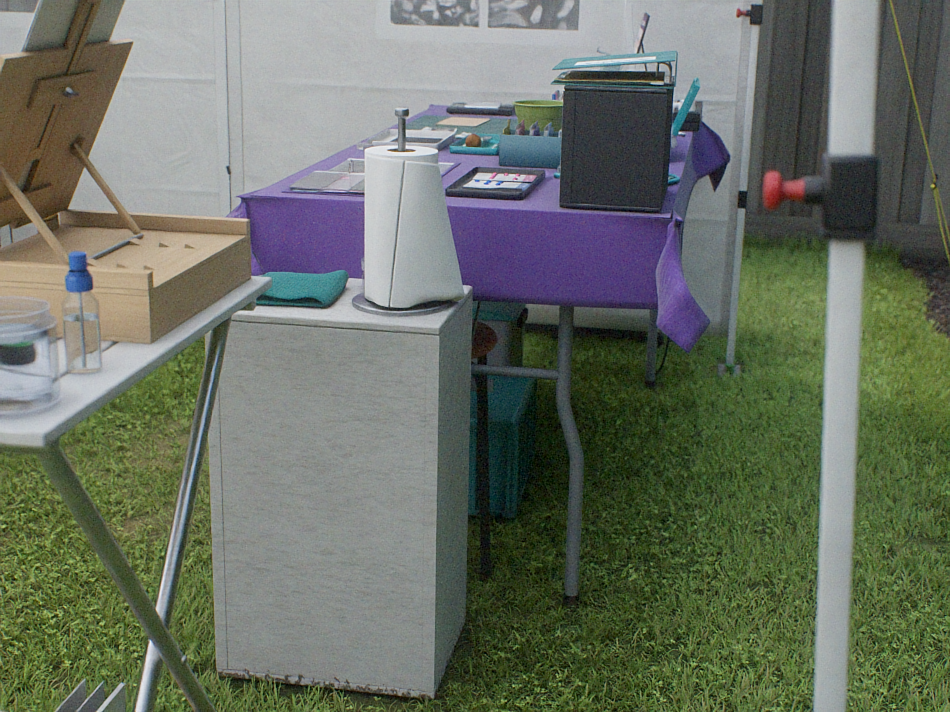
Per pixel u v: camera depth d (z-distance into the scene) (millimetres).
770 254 5520
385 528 2125
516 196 2346
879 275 5276
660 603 2514
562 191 2270
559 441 3357
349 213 2320
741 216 3873
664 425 3528
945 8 5319
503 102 3938
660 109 2207
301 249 2360
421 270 2068
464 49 3915
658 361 4095
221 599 2209
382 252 2051
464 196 2364
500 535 2844
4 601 2504
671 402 3694
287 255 2360
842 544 931
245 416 2115
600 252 2263
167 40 4064
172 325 1517
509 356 3350
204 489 3049
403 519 2116
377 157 2032
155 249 1642
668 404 3605
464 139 3007
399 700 2208
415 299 2073
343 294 2196
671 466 3190
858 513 2993
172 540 1634
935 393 3816
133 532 2817
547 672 2305
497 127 3308
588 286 2283
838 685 956
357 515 2128
